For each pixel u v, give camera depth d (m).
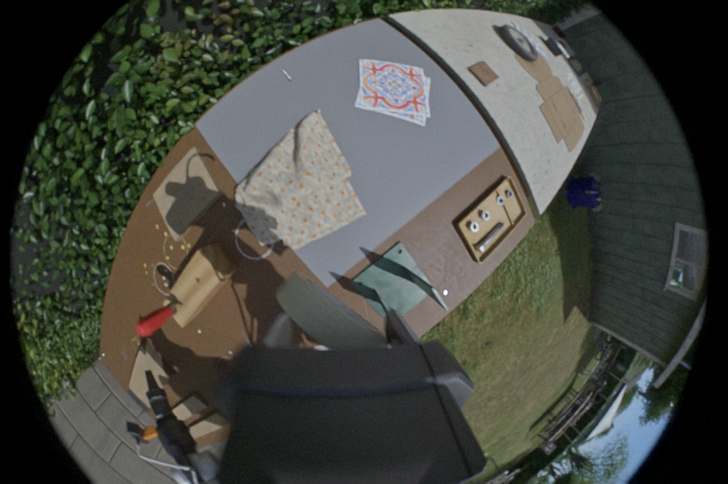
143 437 0.120
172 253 0.343
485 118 0.419
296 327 0.417
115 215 0.237
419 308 0.444
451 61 0.317
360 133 0.345
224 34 0.157
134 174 0.257
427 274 0.428
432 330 1.298
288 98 0.308
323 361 0.072
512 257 1.270
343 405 0.055
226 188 0.337
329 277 0.399
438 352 0.077
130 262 0.321
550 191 0.432
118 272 0.316
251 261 0.375
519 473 3.989
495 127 0.383
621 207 0.775
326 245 0.385
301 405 0.053
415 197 0.386
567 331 1.788
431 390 0.060
